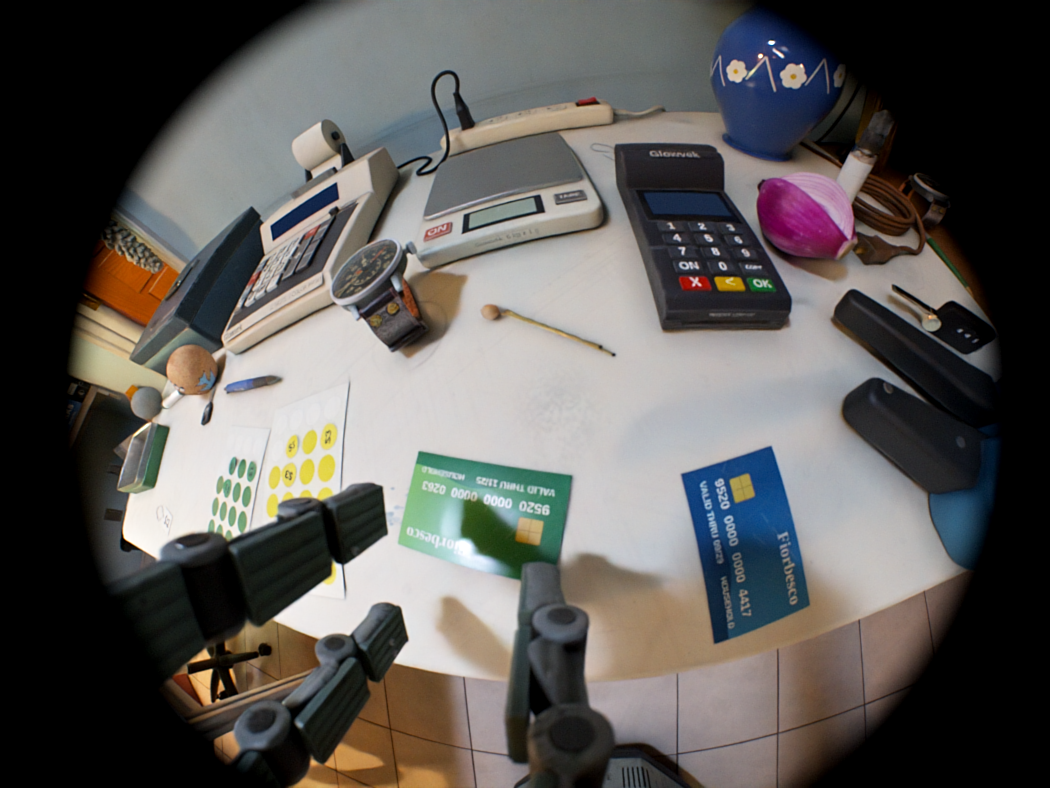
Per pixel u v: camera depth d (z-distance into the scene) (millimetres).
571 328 177
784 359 142
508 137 313
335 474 172
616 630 114
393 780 551
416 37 215
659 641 107
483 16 203
